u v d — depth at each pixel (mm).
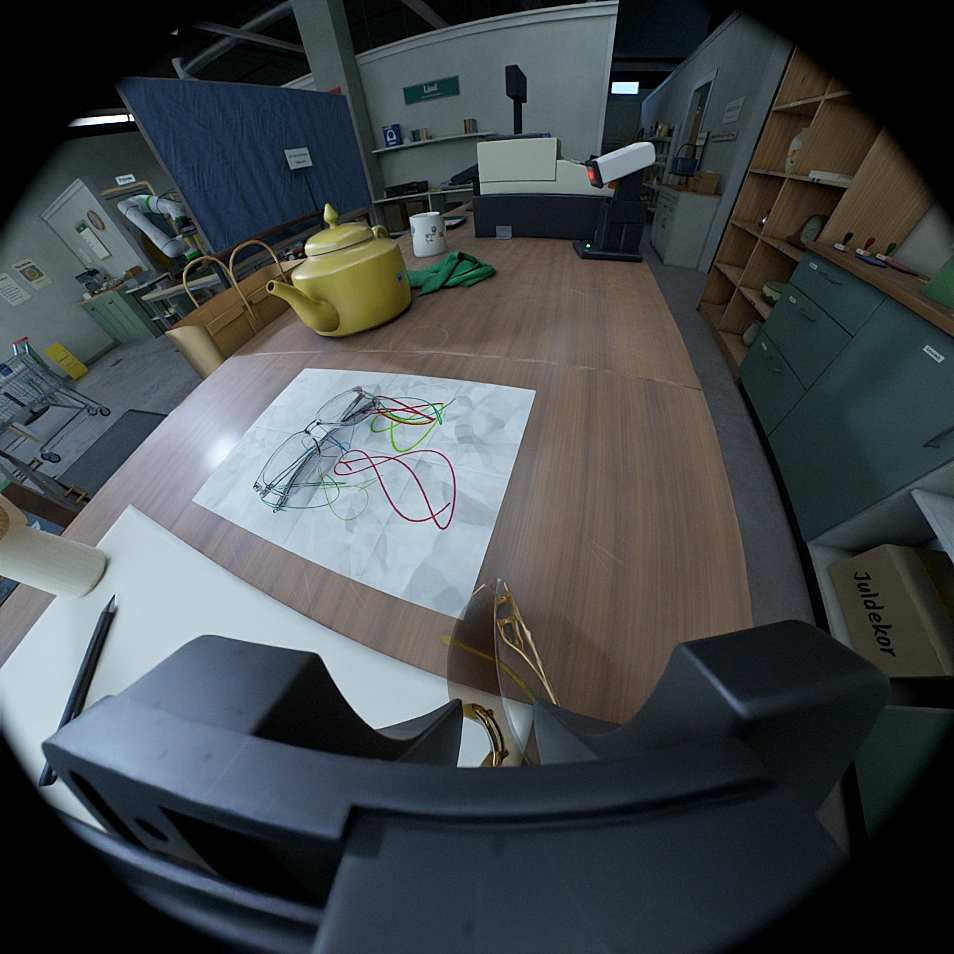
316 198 1791
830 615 729
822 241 890
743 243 1691
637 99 5914
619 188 426
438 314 395
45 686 137
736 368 1653
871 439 670
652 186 4049
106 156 2897
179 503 238
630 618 159
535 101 1856
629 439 236
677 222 2613
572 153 2135
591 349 317
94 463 1788
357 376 321
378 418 275
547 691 141
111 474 1667
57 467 1859
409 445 251
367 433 264
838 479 785
